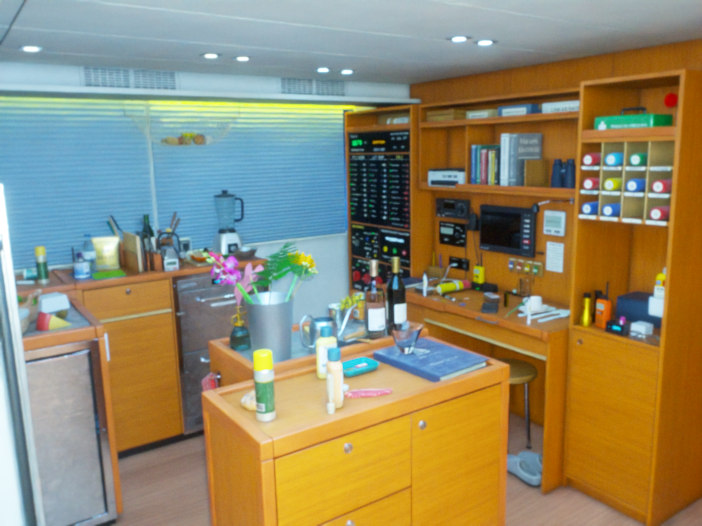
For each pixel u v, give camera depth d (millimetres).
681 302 2462
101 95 3107
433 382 1886
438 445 1849
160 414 3371
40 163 3293
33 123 3247
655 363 2472
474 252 3709
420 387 1811
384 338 2215
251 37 2350
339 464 1639
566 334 2800
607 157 2524
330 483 1630
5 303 933
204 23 2078
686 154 2322
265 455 1498
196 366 3448
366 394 1781
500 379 1968
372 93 4016
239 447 1623
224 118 3550
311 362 2028
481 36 2435
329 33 2304
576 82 3115
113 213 3546
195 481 3065
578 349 2772
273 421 1638
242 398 1754
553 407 2823
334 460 1627
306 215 4278
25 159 3247
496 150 3320
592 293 2838
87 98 3253
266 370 1612
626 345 2570
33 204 3303
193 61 2930
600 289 2870
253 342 2032
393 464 1753
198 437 3540
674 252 2374
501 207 3445
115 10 1864
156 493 2965
